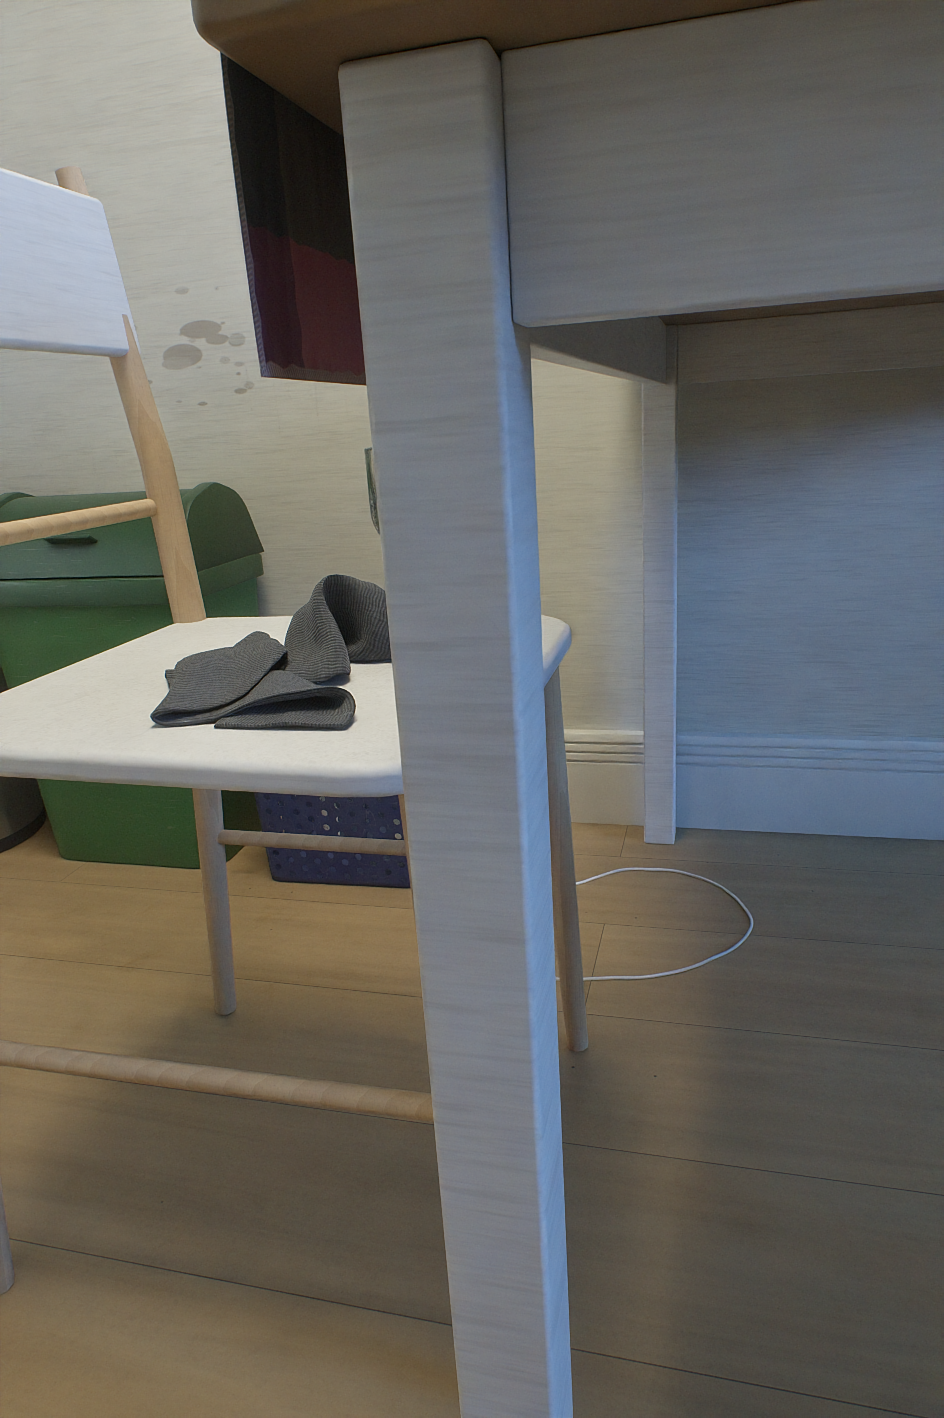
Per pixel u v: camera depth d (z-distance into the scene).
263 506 1.464
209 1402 0.628
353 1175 0.810
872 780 1.341
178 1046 0.998
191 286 1.383
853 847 1.338
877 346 1.125
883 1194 0.756
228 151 1.309
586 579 1.372
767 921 1.163
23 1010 1.080
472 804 0.318
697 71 0.247
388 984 1.084
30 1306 0.707
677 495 1.302
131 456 1.494
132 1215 0.784
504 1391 0.403
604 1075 0.912
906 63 0.235
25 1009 1.081
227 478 1.464
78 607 1.285
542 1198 0.365
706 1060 0.924
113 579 1.255
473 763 0.313
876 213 0.247
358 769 0.483
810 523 1.270
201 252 1.363
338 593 0.683
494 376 0.272
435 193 0.260
